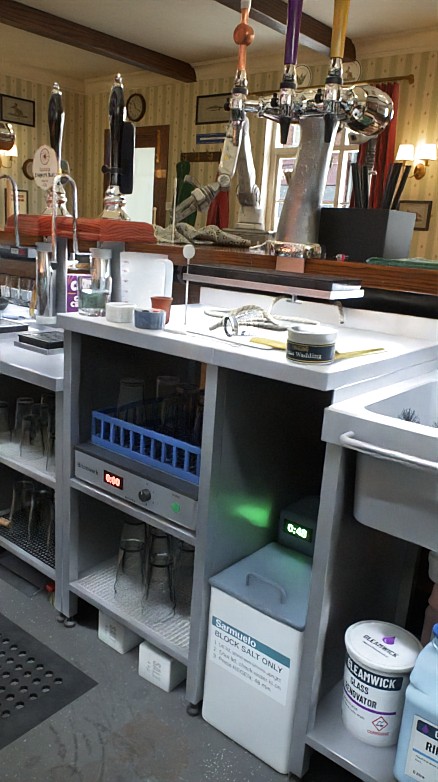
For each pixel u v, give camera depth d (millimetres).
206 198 2243
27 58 6620
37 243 1805
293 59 1185
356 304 1668
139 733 1373
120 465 1466
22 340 1600
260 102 1266
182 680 1535
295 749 1241
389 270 1205
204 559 1326
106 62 6571
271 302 1640
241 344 1233
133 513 1454
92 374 1617
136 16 5058
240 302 1782
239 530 1405
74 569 1676
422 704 1057
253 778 1279
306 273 1309
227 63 6166
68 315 1472
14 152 6910
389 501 1051
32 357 1749
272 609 1243
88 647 1640
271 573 1375
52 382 1548
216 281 1310
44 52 6337
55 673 1527
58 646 1636
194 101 6580
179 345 1250
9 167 6977
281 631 1231
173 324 1440
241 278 1275
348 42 5244
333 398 1076
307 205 1290
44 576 1945
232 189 6437
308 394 1513
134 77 6995
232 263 1446
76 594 1657
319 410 1573
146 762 1300
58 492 1639
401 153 5099
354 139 2384
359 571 1332
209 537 1321
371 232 1331
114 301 1718
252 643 1285
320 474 1652
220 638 1344
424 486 1005
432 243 5210
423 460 915
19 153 7138
